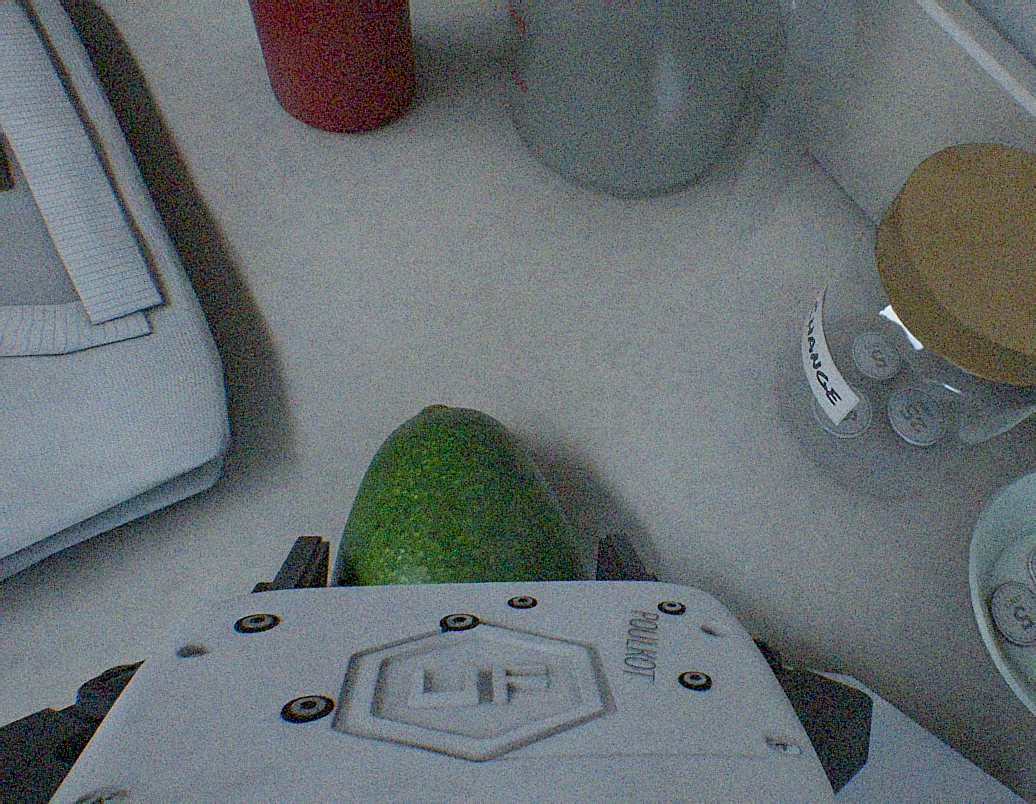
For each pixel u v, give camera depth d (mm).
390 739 112
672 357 331
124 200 281
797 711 172
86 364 253
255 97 347
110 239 269
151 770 104
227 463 276
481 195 348
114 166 288
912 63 329
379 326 311
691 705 128
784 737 125
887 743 274
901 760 272
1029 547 319
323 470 282
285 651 133
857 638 294
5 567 240
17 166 278
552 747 112
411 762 106
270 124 342
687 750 116
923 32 318
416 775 104
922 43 321
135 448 246
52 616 246
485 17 397
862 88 354
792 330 350
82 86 302
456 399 304
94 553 256
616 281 342
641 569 213
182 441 251
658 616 157
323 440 287
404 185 342
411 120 359
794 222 378
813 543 307
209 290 303
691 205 370
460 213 342
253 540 267
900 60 332
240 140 336
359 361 303
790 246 371
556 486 296
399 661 134
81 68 307
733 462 315
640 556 291
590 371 320
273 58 319
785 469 319
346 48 310
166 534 263
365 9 301
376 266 322
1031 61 312
